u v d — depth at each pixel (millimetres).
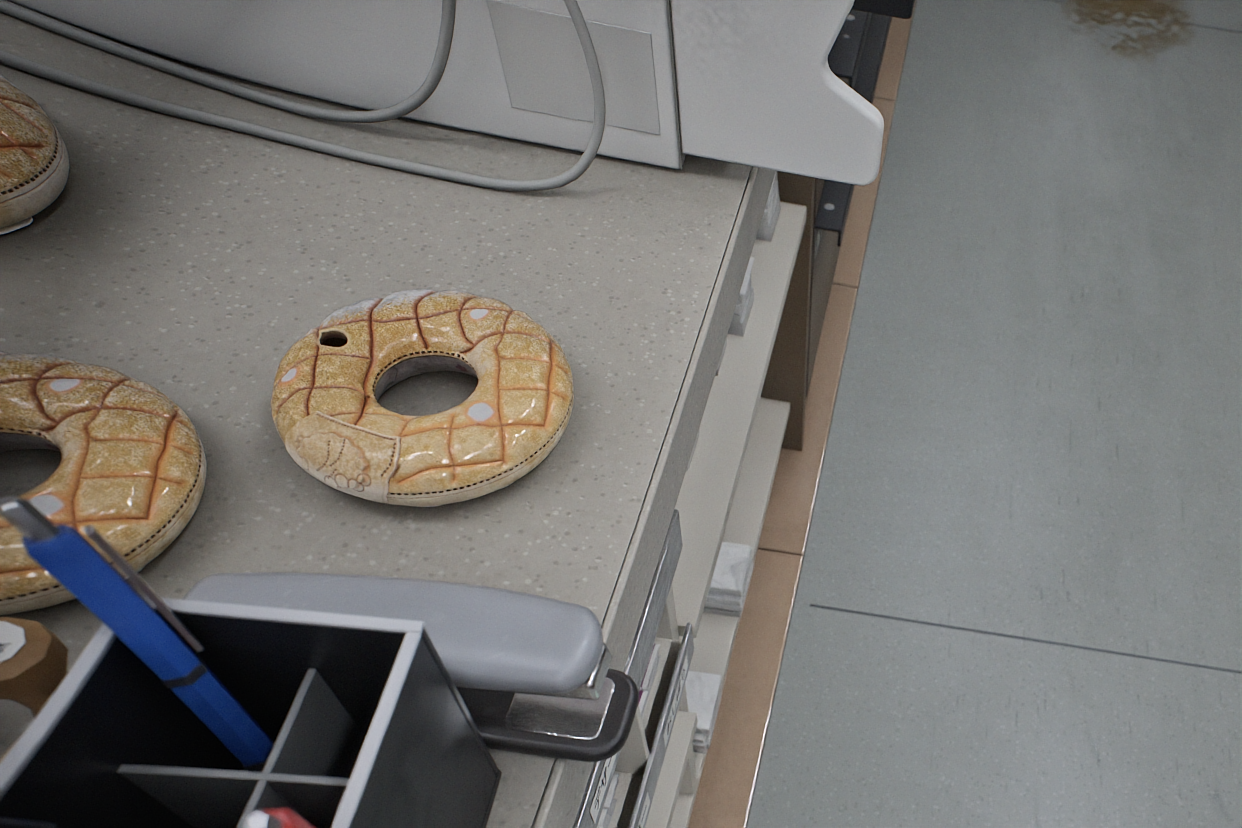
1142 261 1895
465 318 443
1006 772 1272
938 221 1891
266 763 281
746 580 1228
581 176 558
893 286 1774
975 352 1705
